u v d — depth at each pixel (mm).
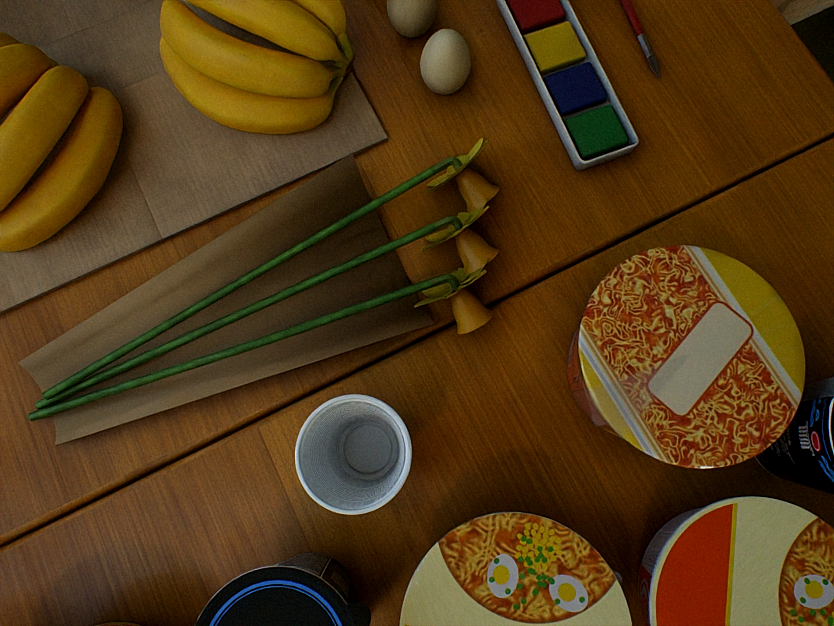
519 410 425
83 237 449
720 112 480
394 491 317
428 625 324
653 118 479
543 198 463
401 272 447
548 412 425
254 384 429
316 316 439
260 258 436
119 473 414
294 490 412
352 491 362
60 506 409
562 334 438
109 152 435
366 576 399
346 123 472
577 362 374
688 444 331
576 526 407
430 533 406
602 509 410
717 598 327
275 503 410
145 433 421
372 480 403
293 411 424
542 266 450
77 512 410
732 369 341
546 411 425
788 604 327
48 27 492
